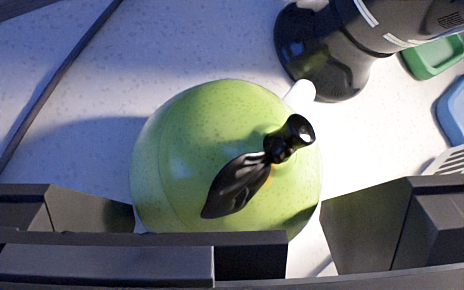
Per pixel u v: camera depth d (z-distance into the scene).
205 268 0.065
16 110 0.196
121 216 0.157
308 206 0.164
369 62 0.258
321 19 0.250
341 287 0.061
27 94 0.200
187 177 0.147
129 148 0.217
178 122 0.155
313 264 0.247
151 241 0.071
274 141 0.141
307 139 0.137
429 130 0.332
